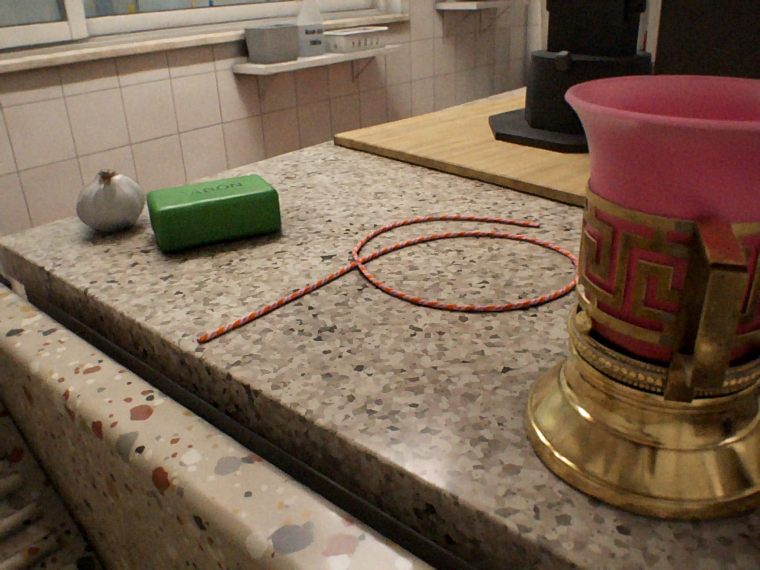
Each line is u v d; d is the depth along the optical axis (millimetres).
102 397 333
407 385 298
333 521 251
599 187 214
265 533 246
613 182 205
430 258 430
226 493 267
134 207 493
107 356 373
